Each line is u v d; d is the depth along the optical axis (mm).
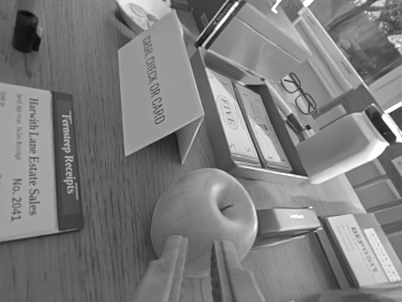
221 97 358
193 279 192
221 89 370
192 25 454
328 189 461
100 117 216
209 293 195
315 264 308
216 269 101
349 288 256
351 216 402
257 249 255
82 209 156
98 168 190
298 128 493
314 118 771
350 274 314
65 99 190
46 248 143
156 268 91
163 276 85
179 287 81
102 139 206
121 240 173
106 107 226
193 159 265
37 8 235
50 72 207
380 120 327
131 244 176
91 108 215
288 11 863
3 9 210
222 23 409
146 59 244
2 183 137
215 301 93
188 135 223
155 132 202
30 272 133
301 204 364
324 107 748
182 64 215
